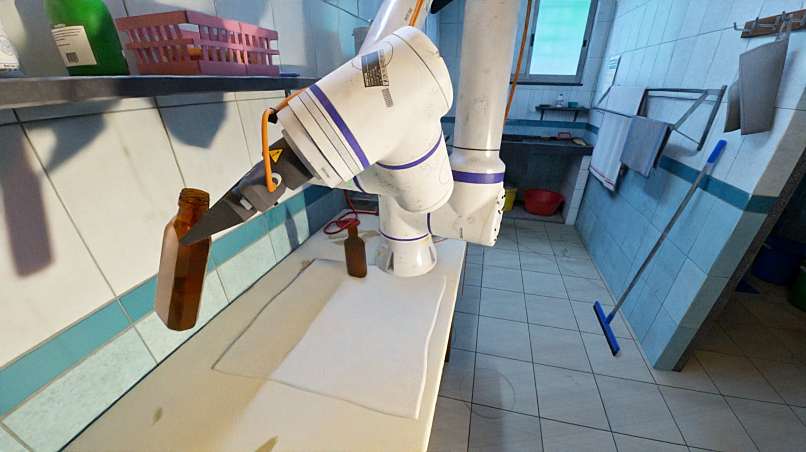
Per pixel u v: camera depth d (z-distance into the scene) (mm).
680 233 1424
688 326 1348
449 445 1185
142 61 445
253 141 781
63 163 414
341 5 1115
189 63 432
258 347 634
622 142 2021
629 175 2017
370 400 531
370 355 620
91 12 328
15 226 371
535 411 1312
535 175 3433
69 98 277
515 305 1954
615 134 2154
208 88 428
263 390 545
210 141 656
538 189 3422
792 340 1652
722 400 1335
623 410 1308
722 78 1235
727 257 1166
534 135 3208
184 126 592
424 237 862
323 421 496
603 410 1311
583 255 2529
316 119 269
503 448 1174
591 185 2733
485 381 1450
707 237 1243
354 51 1268
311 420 497
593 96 2929
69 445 441
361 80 272
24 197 377
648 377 1459
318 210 1146
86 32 331
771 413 1267
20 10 344
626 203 2019
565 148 2721
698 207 1318
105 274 485
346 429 485
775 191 1019
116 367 515
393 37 283
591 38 2762
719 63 1258
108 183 475
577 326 1782
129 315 530
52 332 421
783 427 1208
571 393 1389
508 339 1692
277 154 290
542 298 2018
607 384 1428
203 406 513
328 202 1215
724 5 1244
